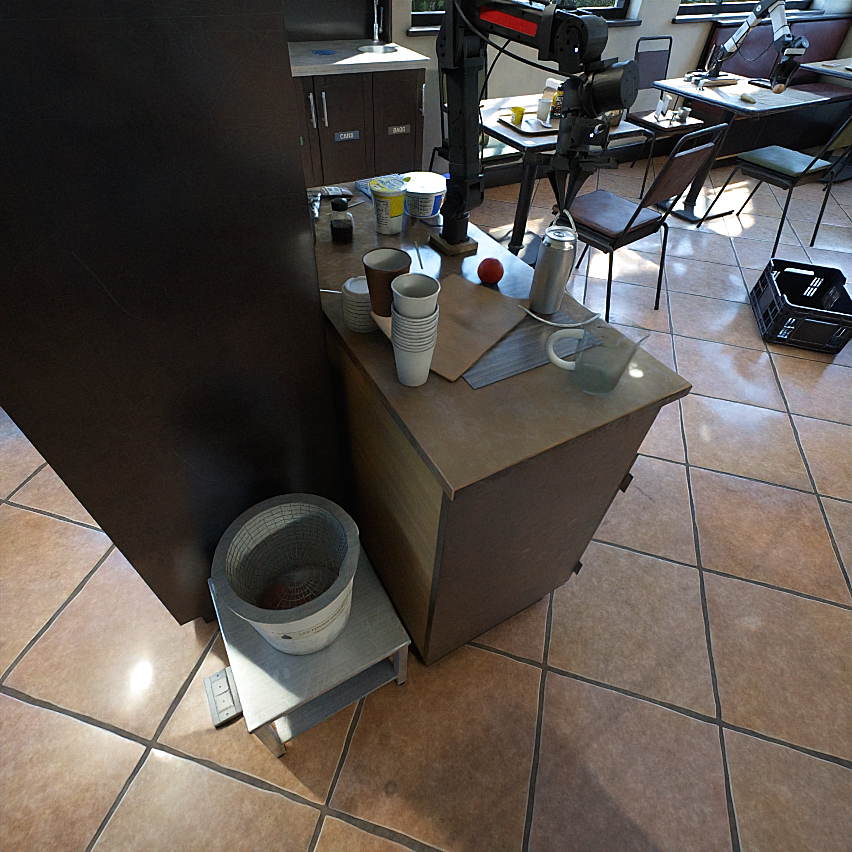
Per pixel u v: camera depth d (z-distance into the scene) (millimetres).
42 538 1540
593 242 2251
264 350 870
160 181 629
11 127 532
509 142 2258
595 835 1099
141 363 774
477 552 908
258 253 751
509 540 951
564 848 1081
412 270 1094
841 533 1686
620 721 1256
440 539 813
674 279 2868
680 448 1929
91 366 738
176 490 983
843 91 4493
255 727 953
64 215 604
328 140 2452
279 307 829
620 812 1129
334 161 2535
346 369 977
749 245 3221
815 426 2051
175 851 1051
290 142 674
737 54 4016
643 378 865
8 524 1569
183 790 1121
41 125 543
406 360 776
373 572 1185
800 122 4349
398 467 887
